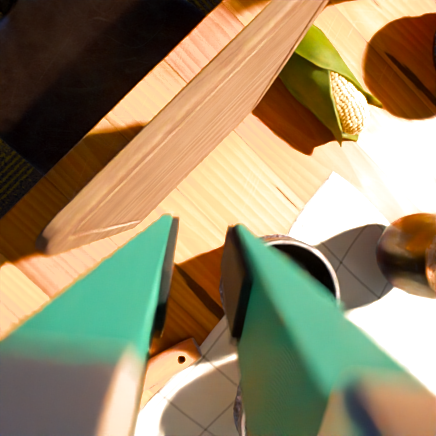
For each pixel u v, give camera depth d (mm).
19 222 405
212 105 176
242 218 425
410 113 437
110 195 153
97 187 137
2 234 404
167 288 64
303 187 429
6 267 406
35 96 667
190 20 687
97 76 674
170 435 424
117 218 225
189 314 423
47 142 671
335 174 431
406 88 436
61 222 137
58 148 673
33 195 406
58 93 670
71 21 668
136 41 678
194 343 405
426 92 438
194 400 425
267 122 424
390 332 442
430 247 326
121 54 677
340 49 429
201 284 423
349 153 433
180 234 420
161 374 398
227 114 255
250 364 58
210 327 425
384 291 440
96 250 413
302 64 371
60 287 411
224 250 94
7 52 662
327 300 52
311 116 428
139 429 421
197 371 424
